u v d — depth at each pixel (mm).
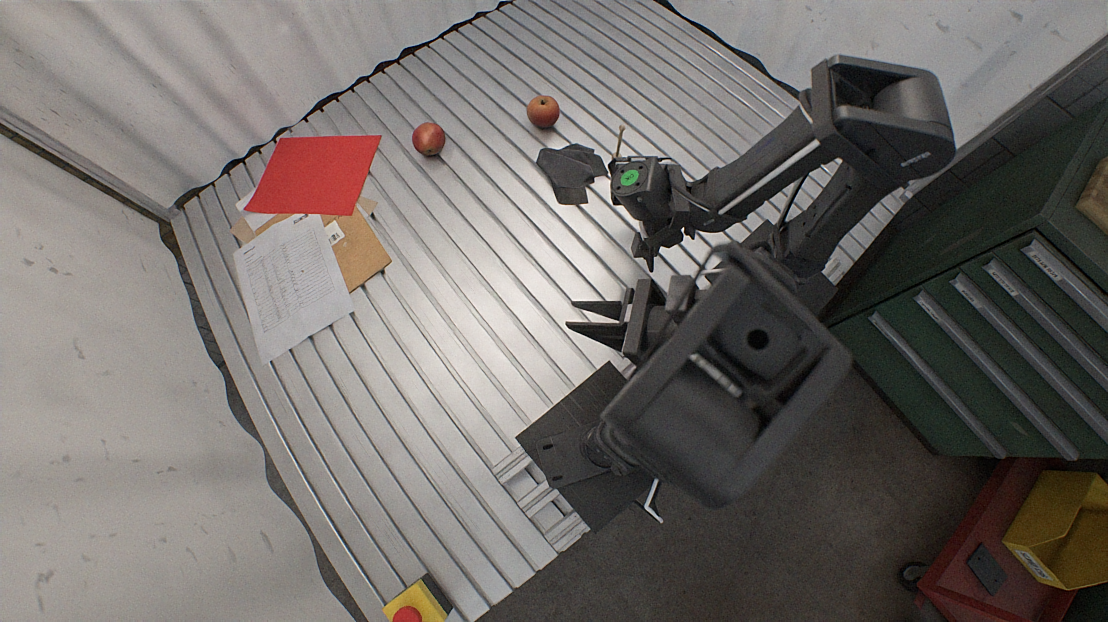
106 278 534
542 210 756
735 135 814
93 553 293
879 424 1453
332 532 578
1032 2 441
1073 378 791
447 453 631
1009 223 784
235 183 809
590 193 767
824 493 1379
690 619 1256
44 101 516
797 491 1387
